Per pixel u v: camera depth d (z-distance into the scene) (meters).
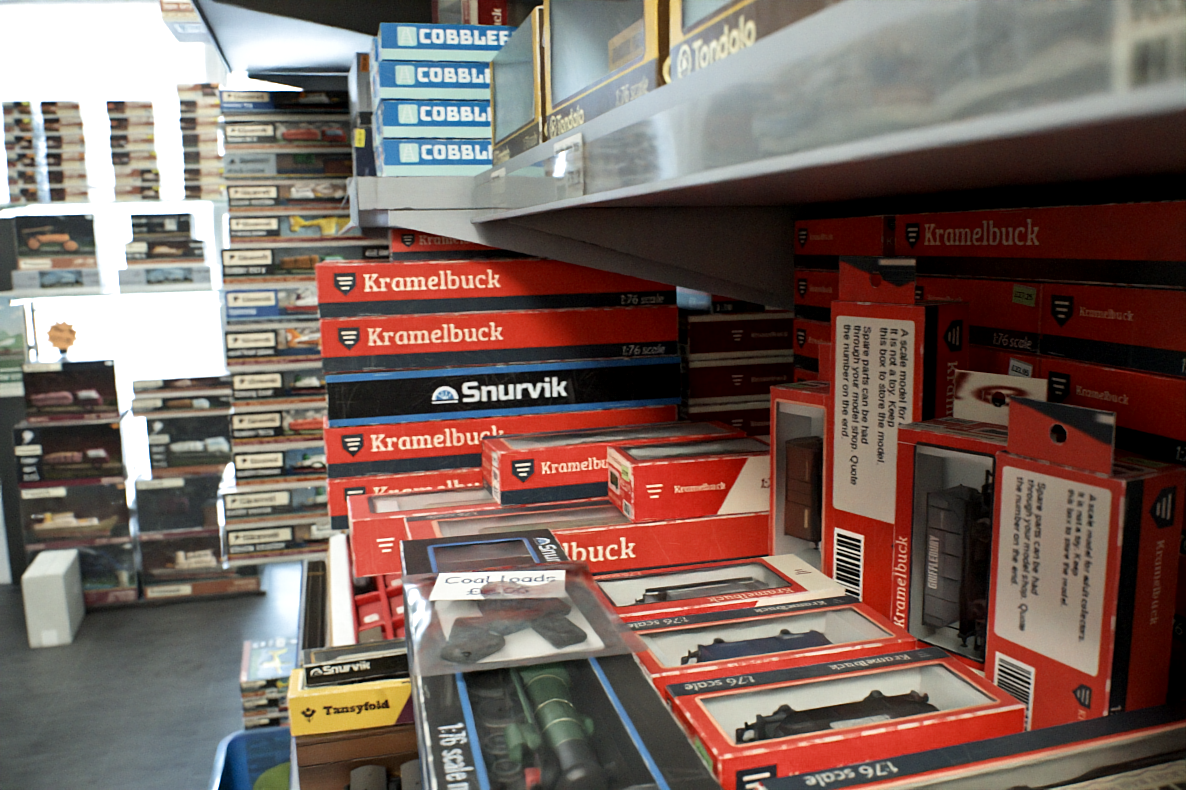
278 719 1.928
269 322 1.783
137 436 3.848
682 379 1.006
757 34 0.318
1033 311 0.598
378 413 0.891
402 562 0.608
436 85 0.840
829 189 0.630
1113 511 0.425
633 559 0.736
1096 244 0.544
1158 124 0.275
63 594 3.295
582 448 0.801
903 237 0.729
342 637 1.355
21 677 3.051
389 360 0.892
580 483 0.805
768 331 1.004
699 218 0.892
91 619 3.544
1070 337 0.568
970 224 0.652
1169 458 0.503
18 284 3.489
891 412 0.595
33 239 3.504
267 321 1.782
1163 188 0.600
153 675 3.065
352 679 1.056
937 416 0.586
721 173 0.314
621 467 0.754
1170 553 0.441
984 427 0.543
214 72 3.920
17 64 3.725
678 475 0.738
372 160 1.229
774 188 0.608
